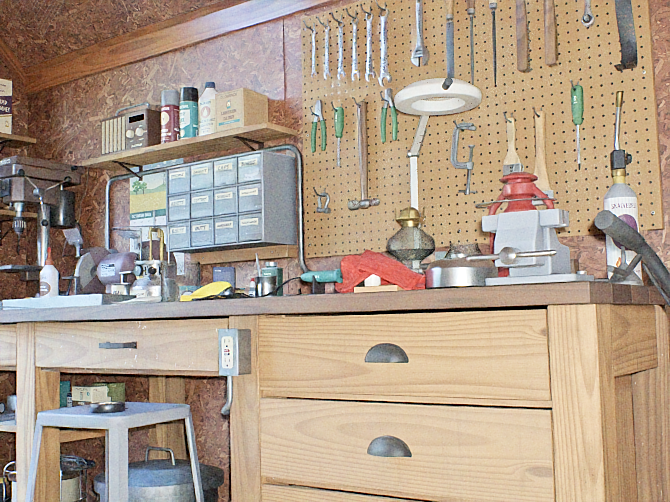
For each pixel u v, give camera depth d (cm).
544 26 206.8
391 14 238.1
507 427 149.3
